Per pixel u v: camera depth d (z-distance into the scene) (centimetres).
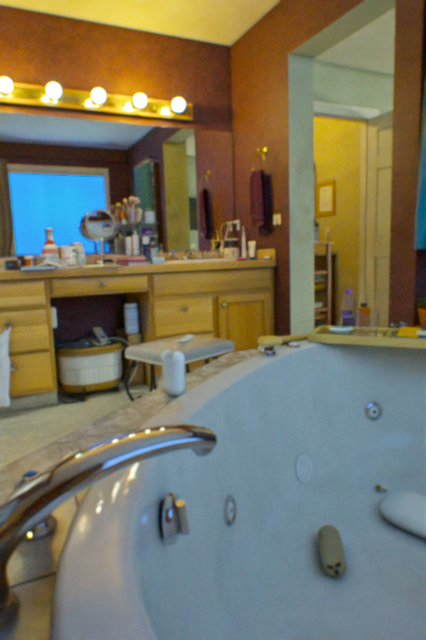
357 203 453.6
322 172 496.4
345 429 171.4
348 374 173.7
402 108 213.0
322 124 489.4
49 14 294.4
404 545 125.1
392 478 159.9
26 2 281.2
